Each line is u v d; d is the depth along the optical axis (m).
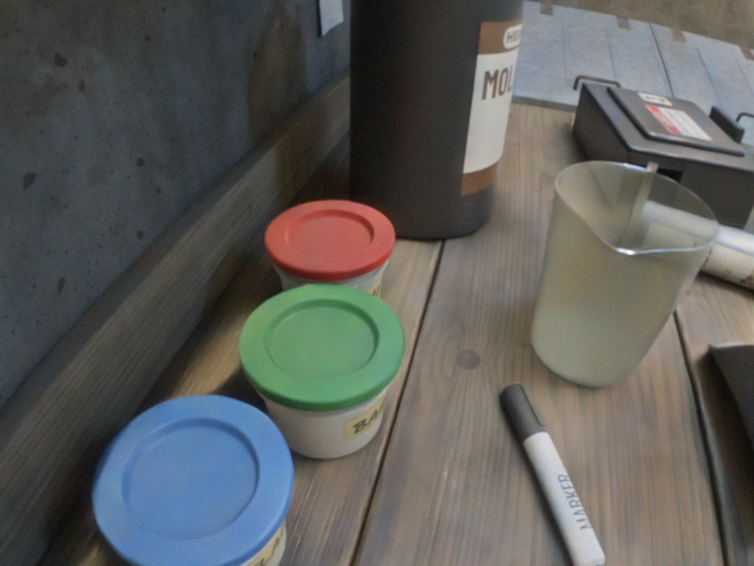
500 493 0.296
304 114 0.554
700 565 0.249
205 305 0.408
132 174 0.321
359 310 0.315
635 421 0.337
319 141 0.608
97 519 0.198
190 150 0.384
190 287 0.380
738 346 0.319
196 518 0.210
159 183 0.353
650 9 1.496
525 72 1.260
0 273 0.226
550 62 1.290
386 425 0.335
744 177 0.514
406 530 0.277
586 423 0.336
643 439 0.324
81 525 0.263
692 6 1.441
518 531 0.276
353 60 0.437
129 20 0.278
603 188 0.603
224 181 0.427
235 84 0.429
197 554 0.190
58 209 0.260
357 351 0.294
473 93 0.409
